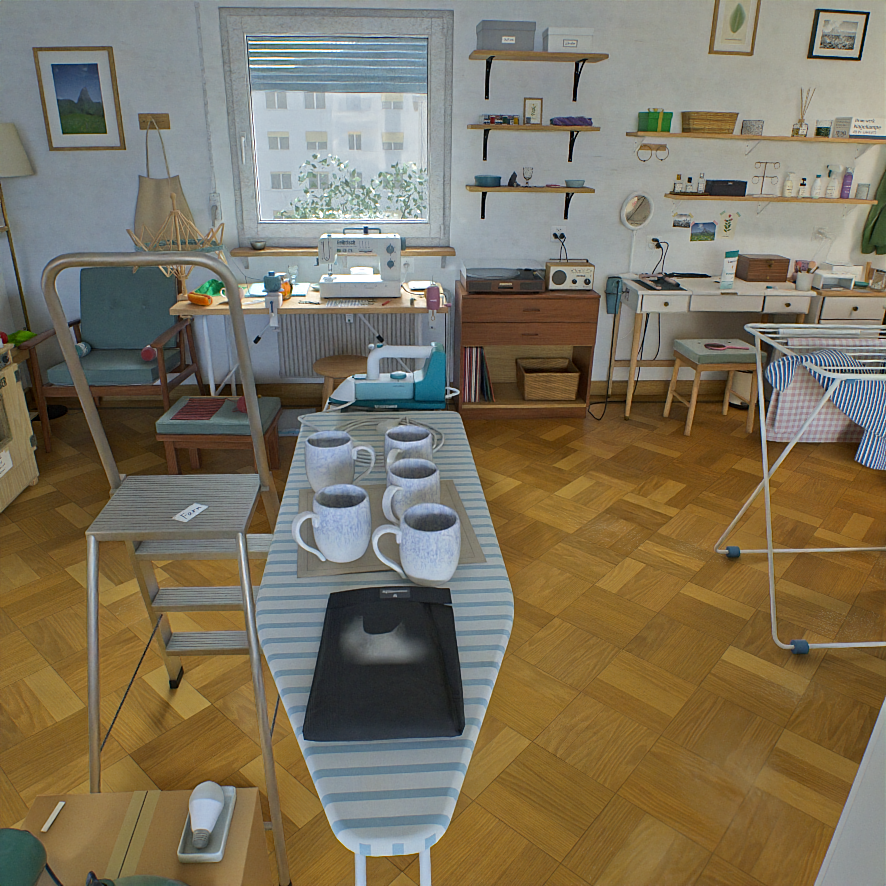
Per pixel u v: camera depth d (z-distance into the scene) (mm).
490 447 3672
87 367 3442
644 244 4093
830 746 1865
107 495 3138
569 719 1958
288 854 1572
